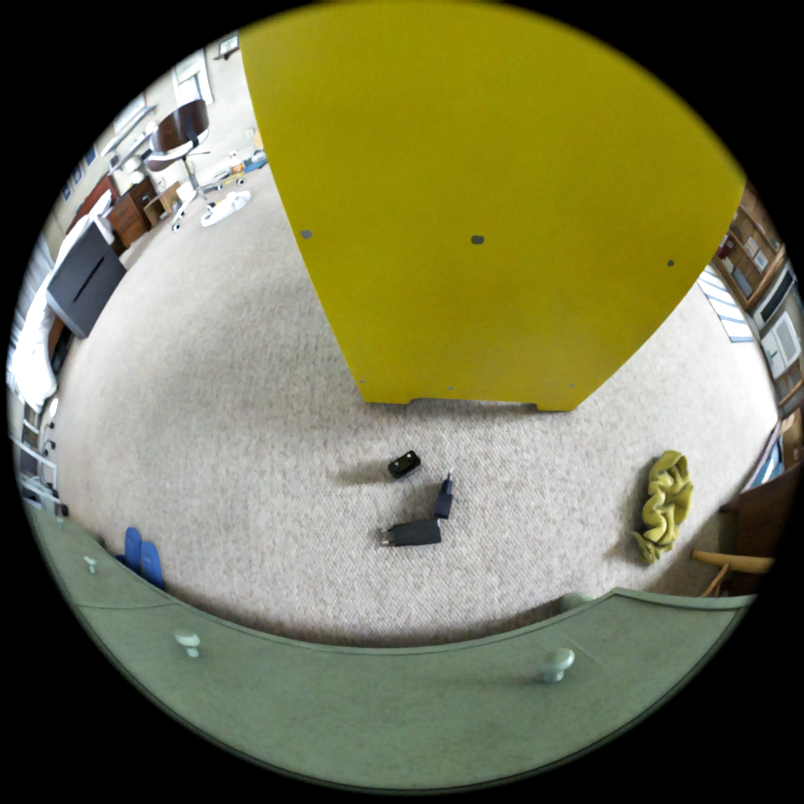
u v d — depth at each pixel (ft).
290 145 0.341
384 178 0.443
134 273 3.021
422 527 1.219
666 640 0.185
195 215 3.569
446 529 1.276
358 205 0.509
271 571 1.172
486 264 0.647
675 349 1.677
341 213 0.528
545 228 0.506
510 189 0.433
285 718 0.198
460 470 1.402
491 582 1.134
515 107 0.245
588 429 1.446
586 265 0.572
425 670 0.547
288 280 2.082
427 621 1.056
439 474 1.399
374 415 1.548
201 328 1.951
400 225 0.561
